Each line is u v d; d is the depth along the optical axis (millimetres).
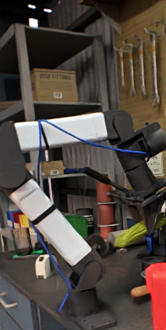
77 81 2384
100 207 1698
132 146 854
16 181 740
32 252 1524
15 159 734
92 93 2226
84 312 851
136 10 1599
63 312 899
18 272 1294
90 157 2366
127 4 1646
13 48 1971
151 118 1630
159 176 1647
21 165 741
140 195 872
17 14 2507
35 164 1775
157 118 1595
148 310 893
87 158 2412
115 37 1763
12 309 1395
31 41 1880
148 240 1477
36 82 1821
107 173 1993
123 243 885
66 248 819
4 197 2694
